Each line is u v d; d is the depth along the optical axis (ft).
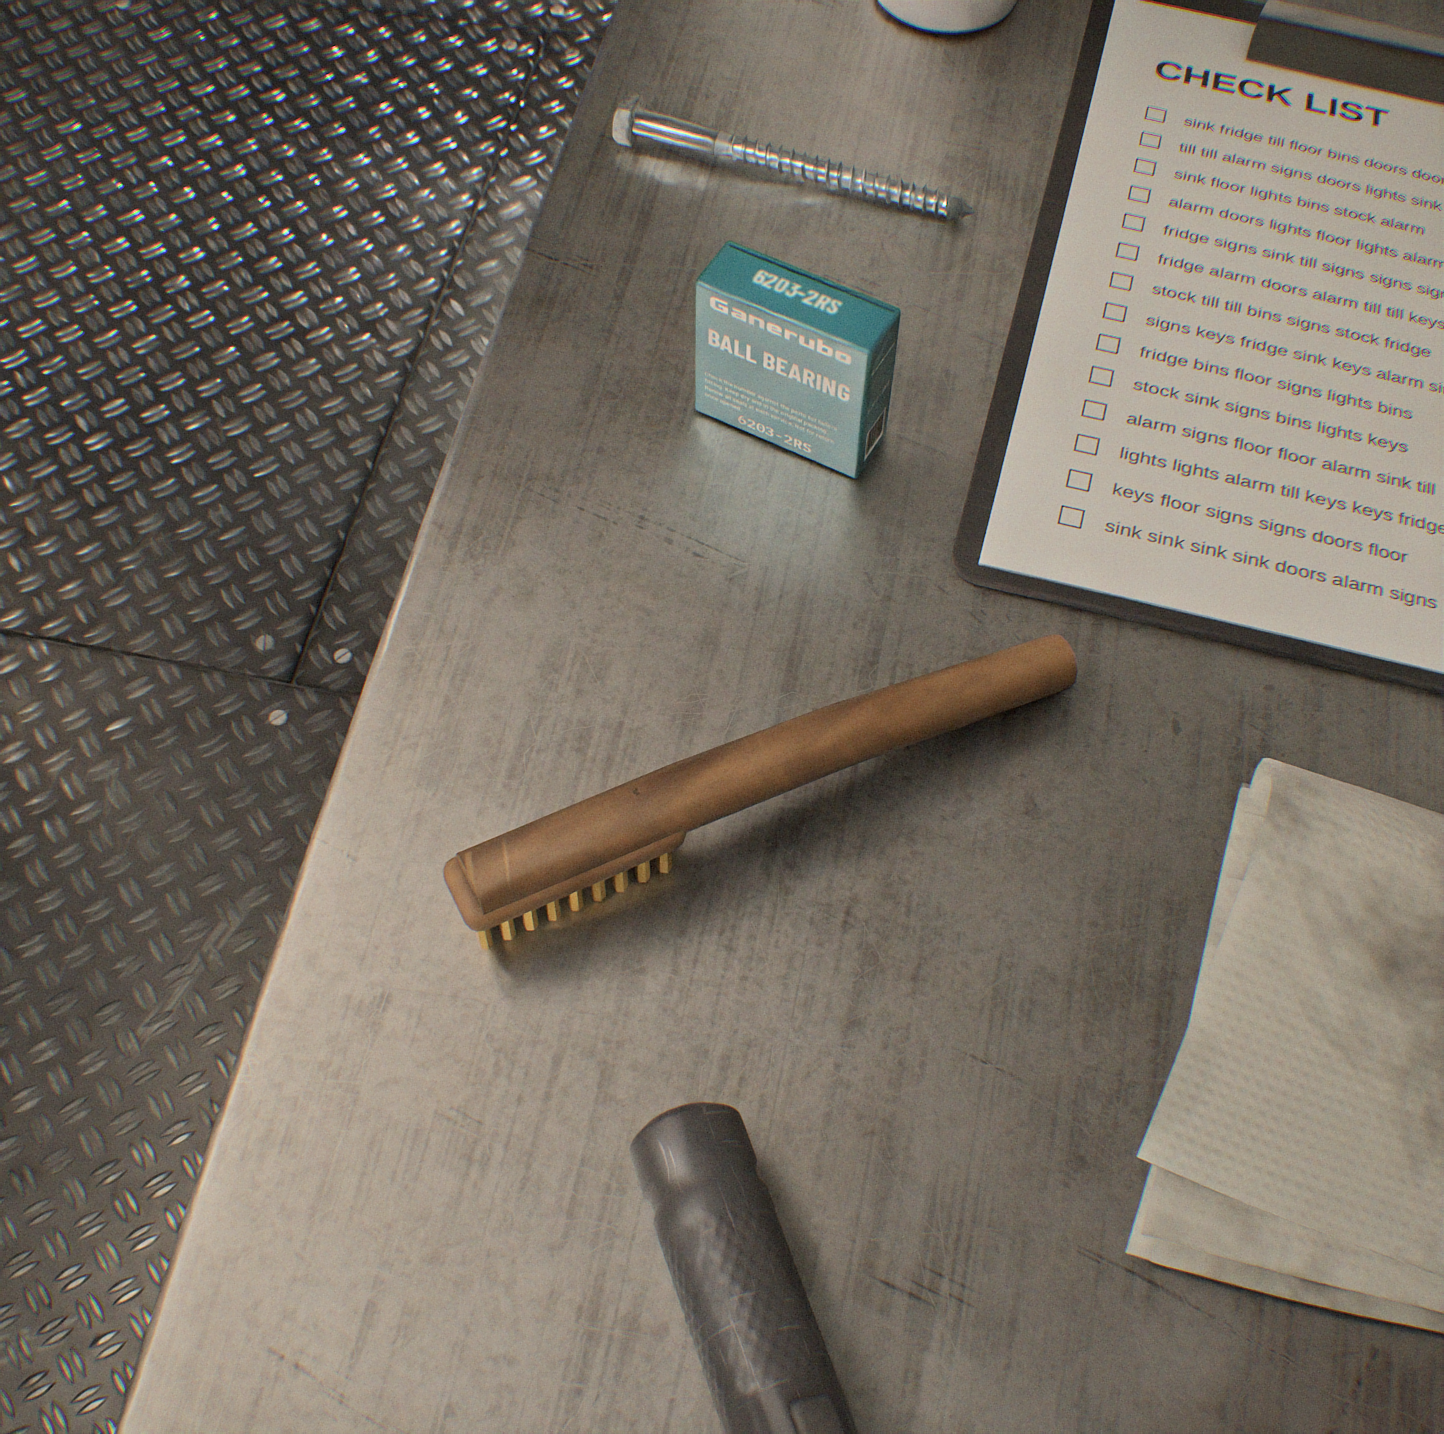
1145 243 2.233
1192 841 1.830
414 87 6.664
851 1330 1.581
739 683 1.915
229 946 4.914
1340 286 2.205
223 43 6.793
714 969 1.753
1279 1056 1.689
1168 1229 1.613
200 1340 1.562
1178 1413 1.545
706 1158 1.557
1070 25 2.468
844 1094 1.691
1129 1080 1.702
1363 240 2.248
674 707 1.899
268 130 6.540
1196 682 1.926
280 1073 1.690
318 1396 1.541
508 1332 1.574
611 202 2.271
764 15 2.463
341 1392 1.543
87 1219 4.521
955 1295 1.597
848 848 1.821
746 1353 1.467
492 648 1.932
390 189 6.385
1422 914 1.707
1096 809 1.847
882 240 2.245
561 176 2.293
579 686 1.910
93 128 6.547
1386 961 1.713
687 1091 1.690
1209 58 2.419
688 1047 1.712
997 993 1.745
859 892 1.796
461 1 6.925
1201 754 1.882
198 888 5.000
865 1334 1.579
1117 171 2.298
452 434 5.819
